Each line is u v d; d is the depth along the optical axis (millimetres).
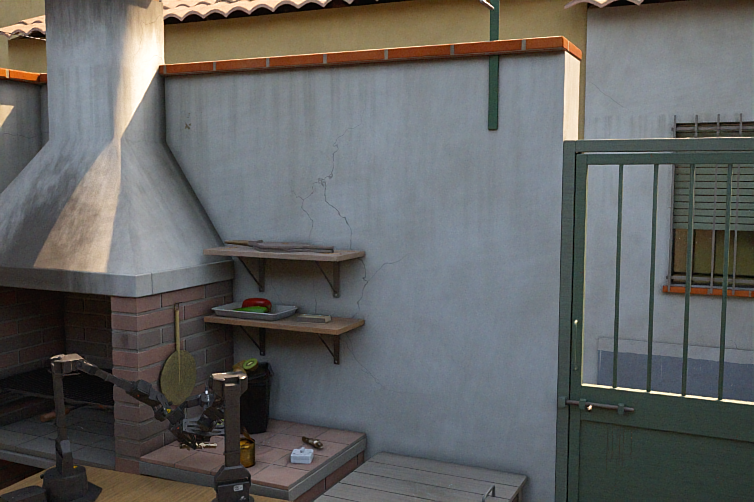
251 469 2604
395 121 2825
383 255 2889
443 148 2756
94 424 3258
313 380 3060
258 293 3136
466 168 2727
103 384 3147
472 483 2643
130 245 2732
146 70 3144
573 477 2657
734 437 2432
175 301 2862
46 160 3093
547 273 2637
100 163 2966
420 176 2802
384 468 2777
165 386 2809
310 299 3036
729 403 2430
